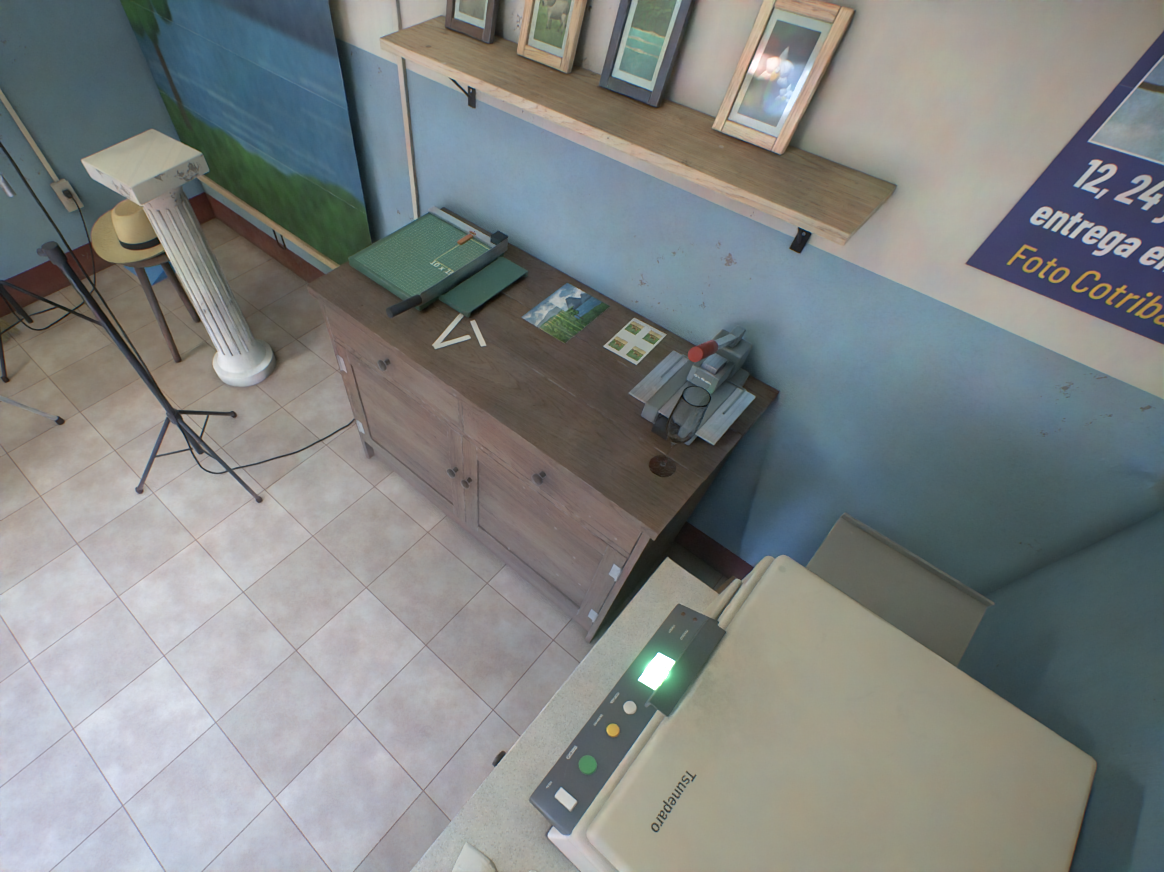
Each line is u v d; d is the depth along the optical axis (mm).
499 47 1161
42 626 1739
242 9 1637
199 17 1812
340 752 1556
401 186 1741
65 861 1408
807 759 594
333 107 1633
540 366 1301
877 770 589
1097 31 664
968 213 851
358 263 1453
